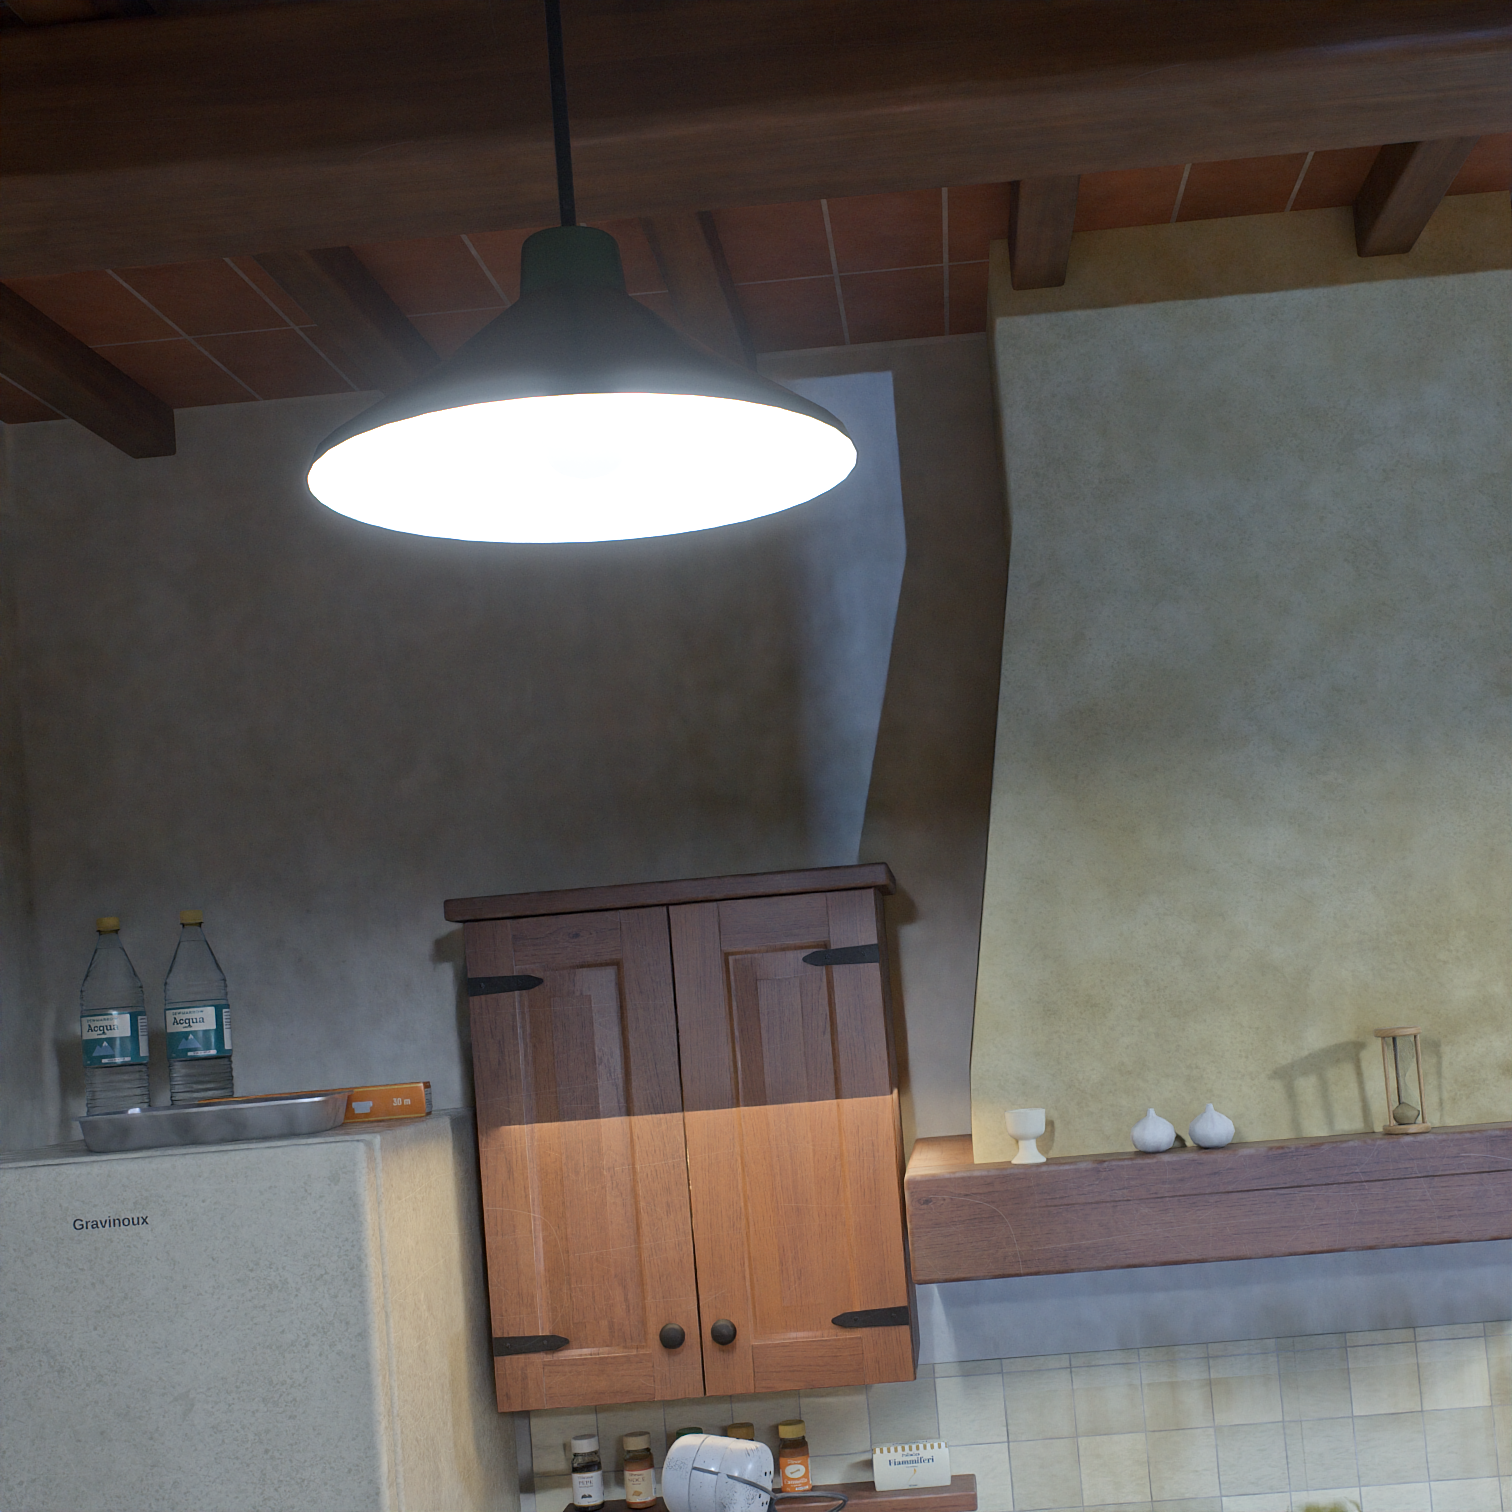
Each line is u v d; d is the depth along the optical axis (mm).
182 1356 2301
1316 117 1806
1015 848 2517
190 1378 2299
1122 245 2640
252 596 3043
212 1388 2297
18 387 2908
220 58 1739
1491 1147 2330
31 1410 2305
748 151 1779
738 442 1333
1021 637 2584
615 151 1756
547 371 1092
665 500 1395
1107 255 2640
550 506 1390
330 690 3030
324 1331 2296
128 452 3028
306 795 3022
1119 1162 2348
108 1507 2295
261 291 2616
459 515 1367
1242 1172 2341
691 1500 2098
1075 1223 2345
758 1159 2670
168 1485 2293
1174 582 2590
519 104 1726
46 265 1903
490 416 1310
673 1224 2664
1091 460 2625
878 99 1716
